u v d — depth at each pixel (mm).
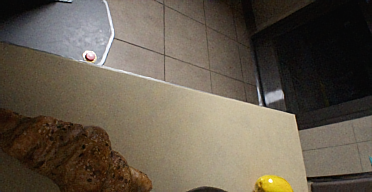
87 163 172
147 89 289
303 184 478
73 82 231
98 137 188
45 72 215
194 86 1438
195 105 336
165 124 290
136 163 248
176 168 280
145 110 277
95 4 850
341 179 700
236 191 335
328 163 1381
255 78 1976
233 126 379
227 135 362
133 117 263
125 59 1164
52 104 211
